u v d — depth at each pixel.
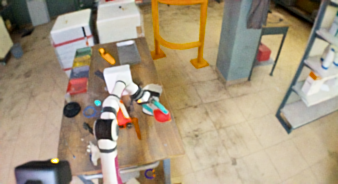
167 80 2.723
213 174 1.722
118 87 0.721
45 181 0.276
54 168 0.286
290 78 2.718
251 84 2.629
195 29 3.891
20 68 3.124
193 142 1.993
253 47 2.271
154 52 3.204
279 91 2.511
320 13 1.277
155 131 1.075
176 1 2.213
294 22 4.428
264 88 2.564
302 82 1.862
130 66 1.525
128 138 1.043
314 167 1.651
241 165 1.769
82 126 1.102
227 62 2.433
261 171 1.702
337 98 2.149
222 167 1.769
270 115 2.210
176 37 3.640
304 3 4.653
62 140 1.025
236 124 2.139
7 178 1.602
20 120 2.209
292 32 3.949
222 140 1.995
